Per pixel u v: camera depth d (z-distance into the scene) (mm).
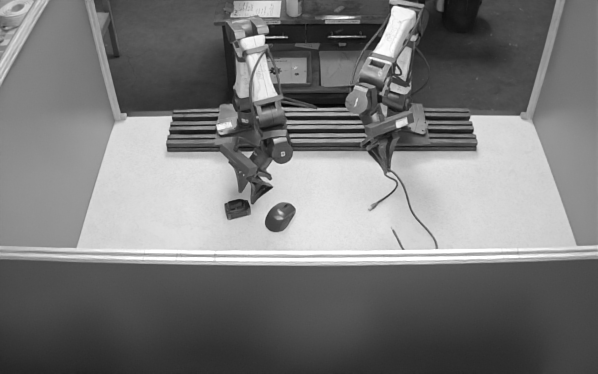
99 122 1943
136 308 970
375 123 1544
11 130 1320
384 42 1634
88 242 1742
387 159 1651
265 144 1687
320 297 936
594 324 1004
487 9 3944
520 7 3970
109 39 3771
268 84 1657
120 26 3872
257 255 894
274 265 880
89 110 1846
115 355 1089
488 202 1820
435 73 3457
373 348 1048
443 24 3802
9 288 945
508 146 1984
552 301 948
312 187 1876
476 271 887
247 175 1632
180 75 3484
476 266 878
